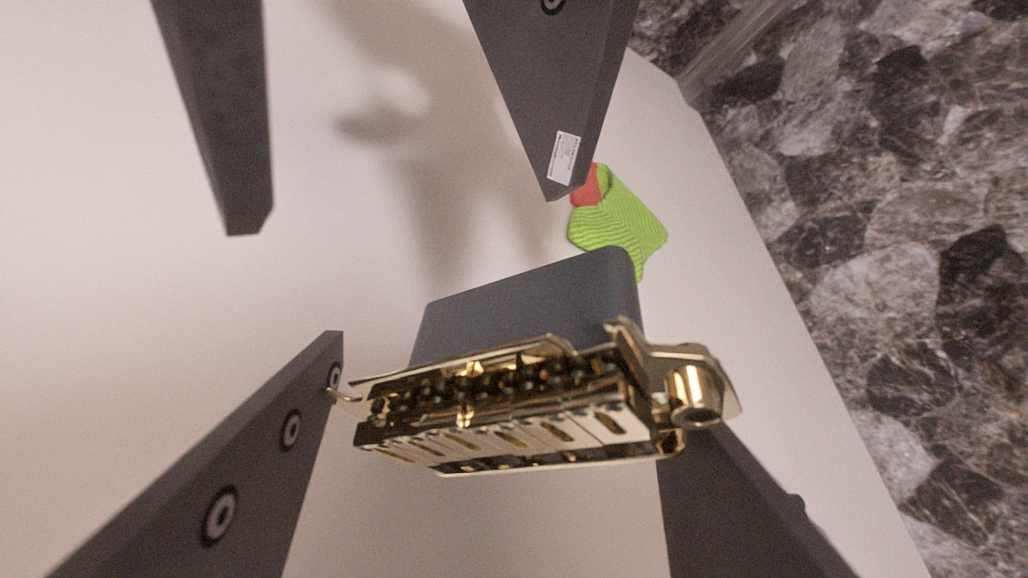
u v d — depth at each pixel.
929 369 0.447
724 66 0.755
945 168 0.473
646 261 0.416
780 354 0.475
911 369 0.459
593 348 0.070
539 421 0.073
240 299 0.197
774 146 0.649
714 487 0.075
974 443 0.408
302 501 0.091
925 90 0.504
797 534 0.055
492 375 0.079
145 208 0.195
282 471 0.081
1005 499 0.385
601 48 0.101
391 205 0.275
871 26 0.571
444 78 0.383
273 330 0.198
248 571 0.071
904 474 0.445
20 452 0.138
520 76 0.118
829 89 0.599
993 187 0.437
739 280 0.514
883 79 0.544
